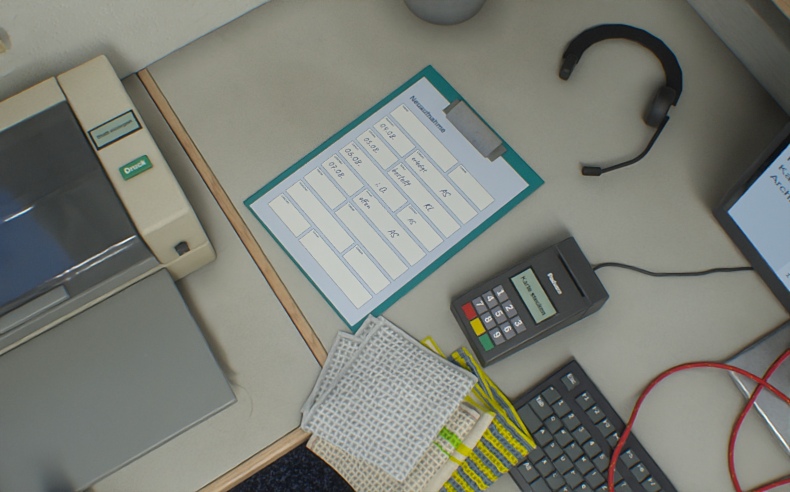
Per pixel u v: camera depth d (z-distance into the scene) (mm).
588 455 1072
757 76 1259
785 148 919
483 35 1291
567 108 1252
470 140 1229
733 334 1145
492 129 1238
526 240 1187
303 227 1190
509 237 1189
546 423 1085
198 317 1152
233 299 1160
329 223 1191
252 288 1165
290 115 1248
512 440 1067
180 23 1242
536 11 1305
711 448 1098
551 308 1099
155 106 1253
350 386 1102
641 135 1238
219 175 1218
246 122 1245
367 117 1244
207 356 1064
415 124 1240
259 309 1156
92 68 1072
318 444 1108
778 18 1193
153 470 1089
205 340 1073
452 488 1068
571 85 1264
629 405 1115
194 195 1208
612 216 1199
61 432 1034
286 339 1143
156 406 1044
